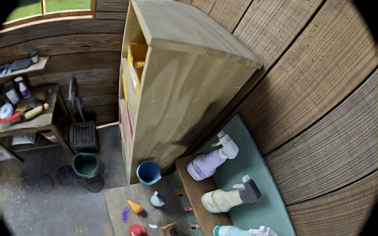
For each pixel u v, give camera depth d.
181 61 0.269
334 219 0.183
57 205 1.095
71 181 1.342
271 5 0.281
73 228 1.044
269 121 0.376
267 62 0.349
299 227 0.272
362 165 0.144
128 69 0.626
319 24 0.189
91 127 1.607
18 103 0.772
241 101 0.470
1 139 0.798
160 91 0.324
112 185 1.556
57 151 1.436
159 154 0.724
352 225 0.130
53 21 0.617
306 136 0.279
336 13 0.140
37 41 0.647
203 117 0.535
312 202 0.252
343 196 0.176
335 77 0.194
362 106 0.145
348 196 0.164
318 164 0.248
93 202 1.337
